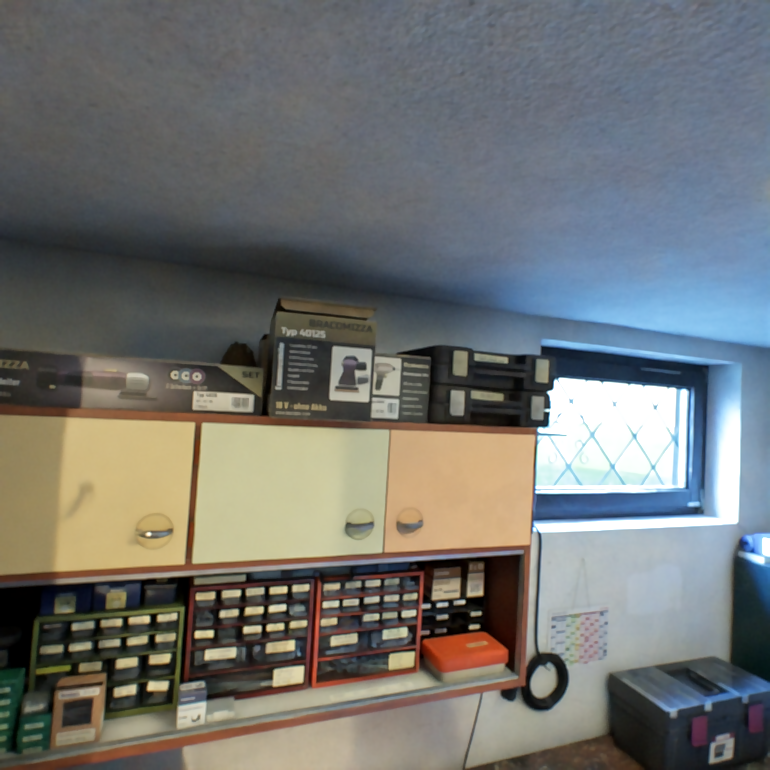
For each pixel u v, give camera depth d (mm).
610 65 473
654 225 857
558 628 1720
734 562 2051
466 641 1322
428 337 1561
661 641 1897
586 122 567
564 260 1081
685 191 723
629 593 1843
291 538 1059
